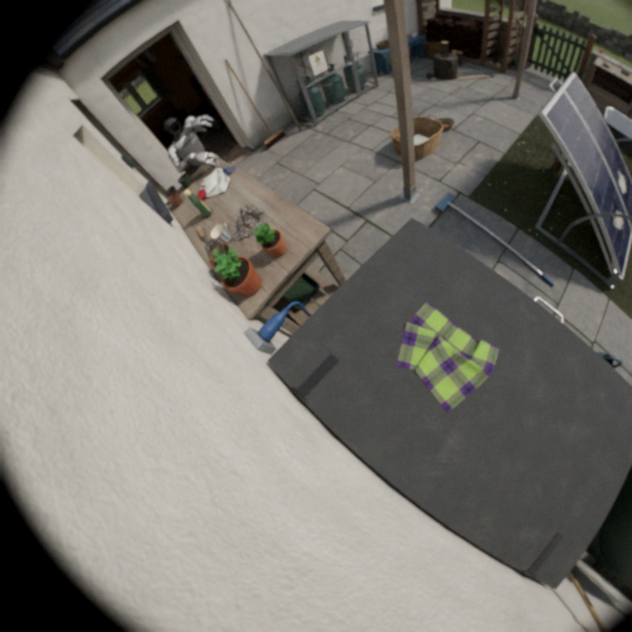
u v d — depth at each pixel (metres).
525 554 0.427
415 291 0.821
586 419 0.578
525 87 2.786
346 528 0.310
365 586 0.200
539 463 0.551
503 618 0.204
